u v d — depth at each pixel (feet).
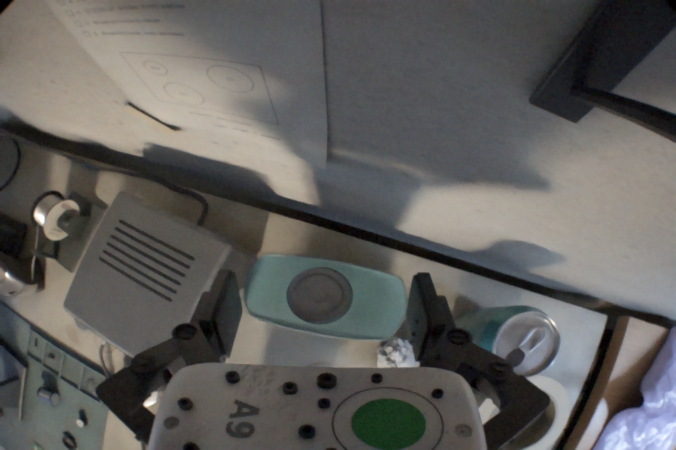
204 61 0.504
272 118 0.669
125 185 1.265
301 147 0.763
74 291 0.882
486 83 0.381
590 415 1.000
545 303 1.144
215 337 0.480
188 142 0.971
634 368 1.012
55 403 1.043
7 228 1.104
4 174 1.312
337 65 0.445
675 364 0.903
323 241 1.204
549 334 0.782
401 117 0.535
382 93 0.484
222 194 1.588
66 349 1.127
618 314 1.393
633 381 1.001
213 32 0.416
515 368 0.768
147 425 0.334
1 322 1.147
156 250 0.900
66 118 1.030
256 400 0.331
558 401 0.993
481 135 0.504
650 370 0.973
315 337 1.143
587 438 0.965
